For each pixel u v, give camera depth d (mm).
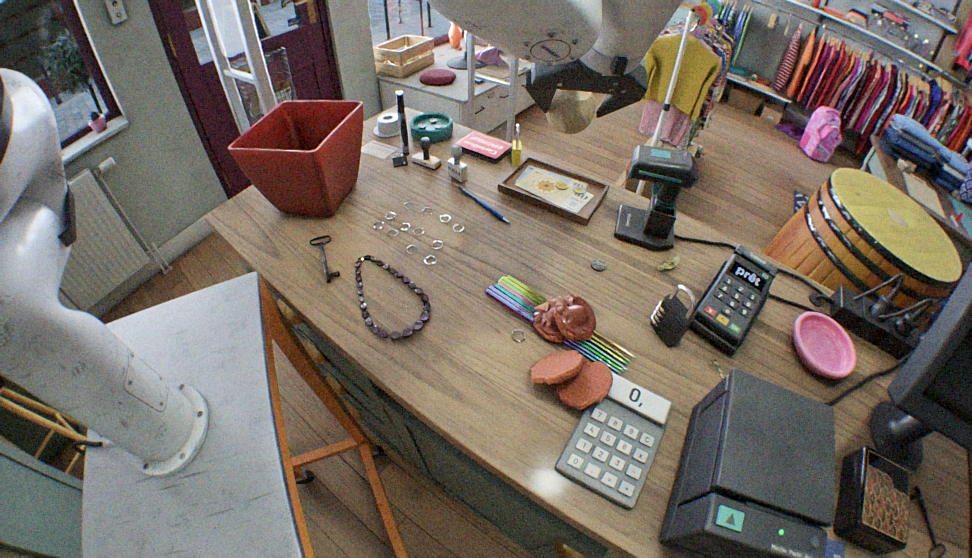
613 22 271
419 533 1072
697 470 342
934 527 284
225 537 302
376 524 1084
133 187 1512
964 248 1049
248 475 350
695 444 381
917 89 2092
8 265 167
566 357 476
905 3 1868
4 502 476
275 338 629
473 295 582
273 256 630
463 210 717
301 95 2183
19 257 178
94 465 322
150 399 308
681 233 688
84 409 237
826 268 879
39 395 203
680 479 373
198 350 452
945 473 330
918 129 1259
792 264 1003
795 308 565
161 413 321
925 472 341
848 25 2466
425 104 2447
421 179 784
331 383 951
